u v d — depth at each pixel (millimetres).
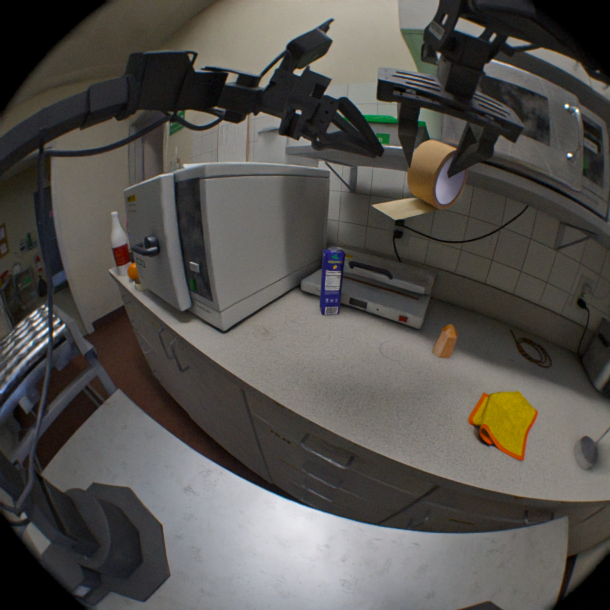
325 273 546
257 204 461
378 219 724
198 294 491
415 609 95
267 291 594
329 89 565
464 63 82
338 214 788
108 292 1827
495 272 586
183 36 573
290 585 145
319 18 379
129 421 315
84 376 735
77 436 238
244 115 177
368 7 285
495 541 155
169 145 1085
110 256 1740
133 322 976
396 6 244
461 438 299
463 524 321
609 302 336
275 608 110
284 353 467
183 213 400
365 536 212
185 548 161
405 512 401
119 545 96
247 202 435
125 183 1587
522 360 456
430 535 199
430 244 670
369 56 436
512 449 258
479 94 121
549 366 420
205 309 503
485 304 631
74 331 646
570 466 180
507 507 238
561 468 188
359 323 574
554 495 152
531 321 553
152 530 162
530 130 175
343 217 784
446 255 656
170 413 1194
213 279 432
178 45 630
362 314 611
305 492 673
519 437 274
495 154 237
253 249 500
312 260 744
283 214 547
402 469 282
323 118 171
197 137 941
